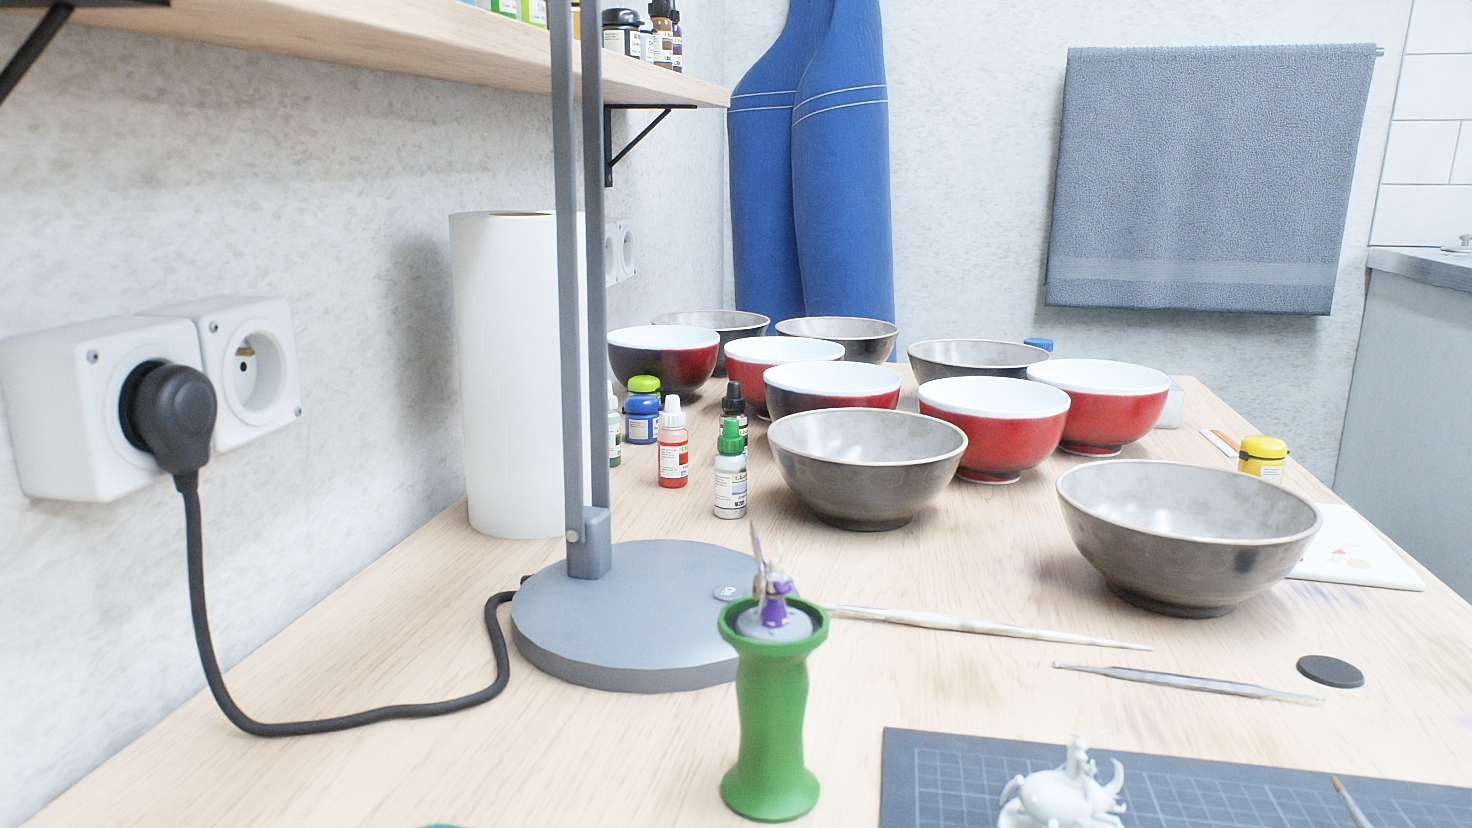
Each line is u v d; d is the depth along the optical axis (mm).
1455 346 1405
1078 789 389
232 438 481
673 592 568
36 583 423
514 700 501
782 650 388
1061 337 1798
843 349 1014
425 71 658
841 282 1701
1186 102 1603
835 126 1660
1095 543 591
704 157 1658
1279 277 1642
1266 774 443
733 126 1791
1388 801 427
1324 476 1779
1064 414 803
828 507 709
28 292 411
